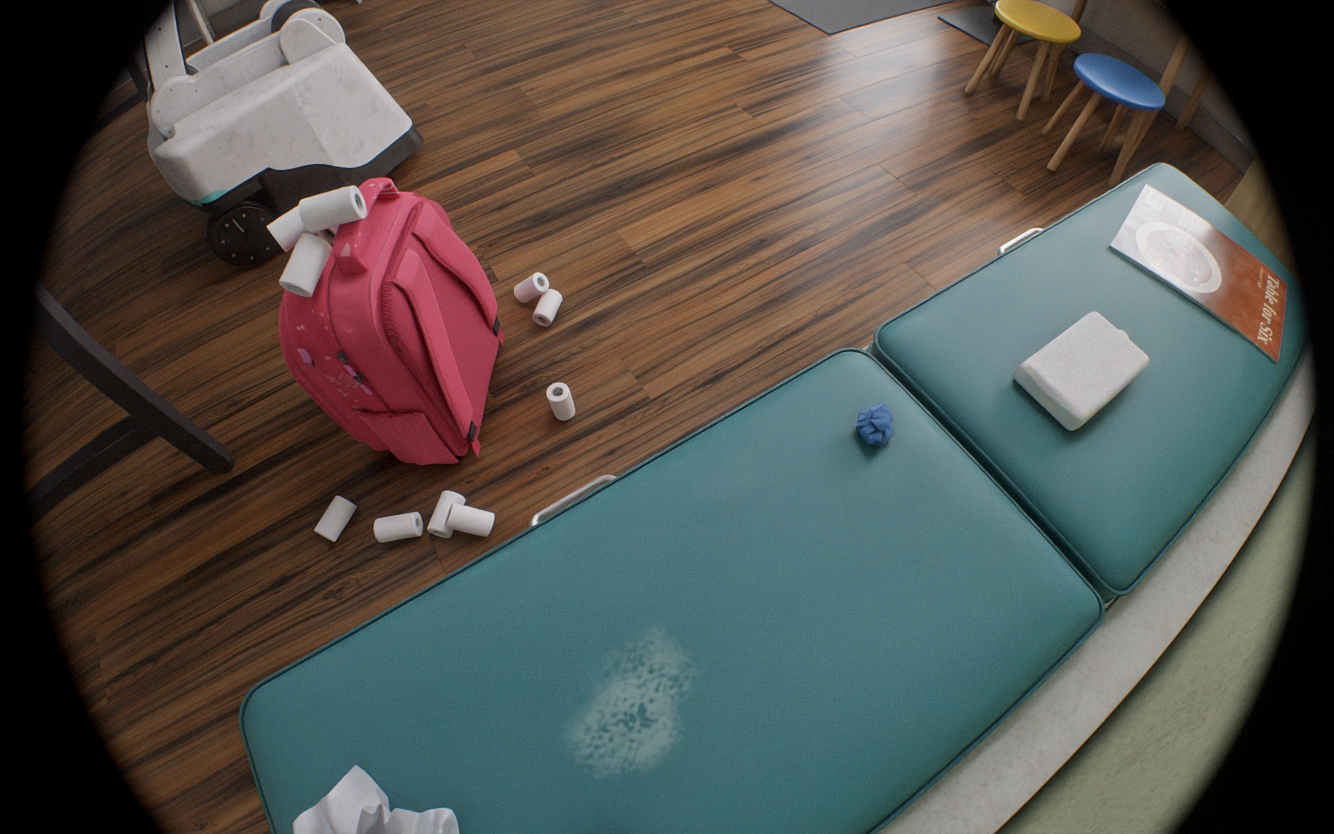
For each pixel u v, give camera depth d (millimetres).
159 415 911
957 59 1848
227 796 794
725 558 514
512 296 1313
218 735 843
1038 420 574
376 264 758
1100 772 421
